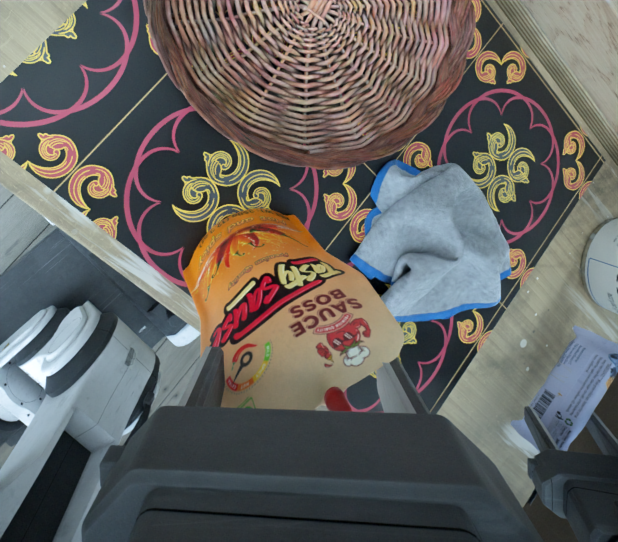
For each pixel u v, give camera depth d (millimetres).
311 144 330
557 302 448
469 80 399
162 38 279
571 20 396
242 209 335
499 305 422
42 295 955
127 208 308
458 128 397
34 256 946
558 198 441
